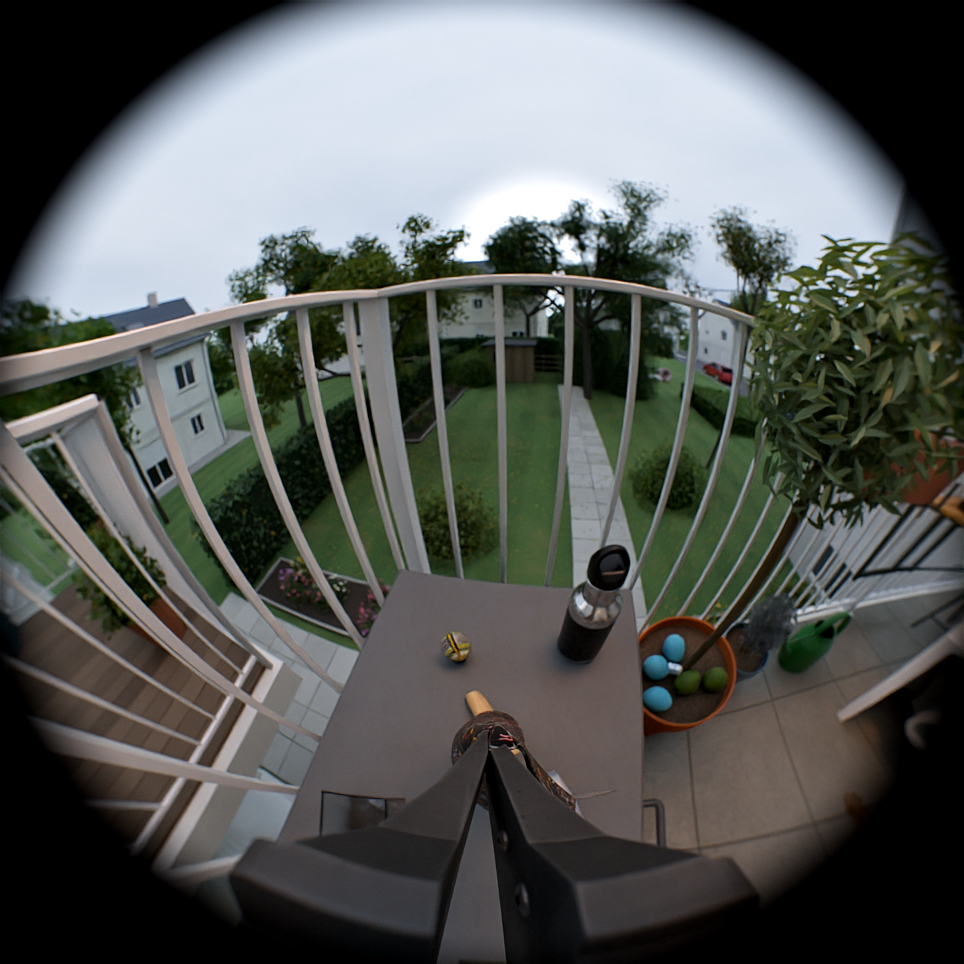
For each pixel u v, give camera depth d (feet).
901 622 1.395
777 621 1.473
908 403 0.294
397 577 1.839
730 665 1.587
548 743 0.924
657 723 1.391
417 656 1.360
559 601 1.637
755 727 1.465
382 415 1.802
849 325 0.405
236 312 0.600
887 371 0.282
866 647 1.455
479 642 1.438
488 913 0.291
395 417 1.859
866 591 1.703
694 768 1.384
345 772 0.748
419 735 0.975
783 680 1.746
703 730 1.700
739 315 1.044
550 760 0.847
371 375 1.675
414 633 1.485
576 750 0.872
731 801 0.973
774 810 0.752
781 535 0.966
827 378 0.515
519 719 1.049
